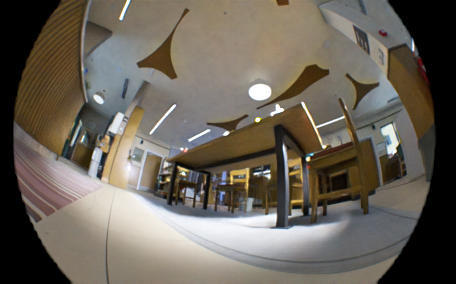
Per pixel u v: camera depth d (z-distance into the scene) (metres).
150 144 6.472
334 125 4.251
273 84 3.167
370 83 2.062
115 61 2.488
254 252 0.286
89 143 4.018
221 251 0.295
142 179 5.734
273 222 0.877
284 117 0.862
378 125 2.842
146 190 5.688
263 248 0.316
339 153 0.642
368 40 0.553
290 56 2.357
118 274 0.070
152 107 4.393
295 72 2.703
